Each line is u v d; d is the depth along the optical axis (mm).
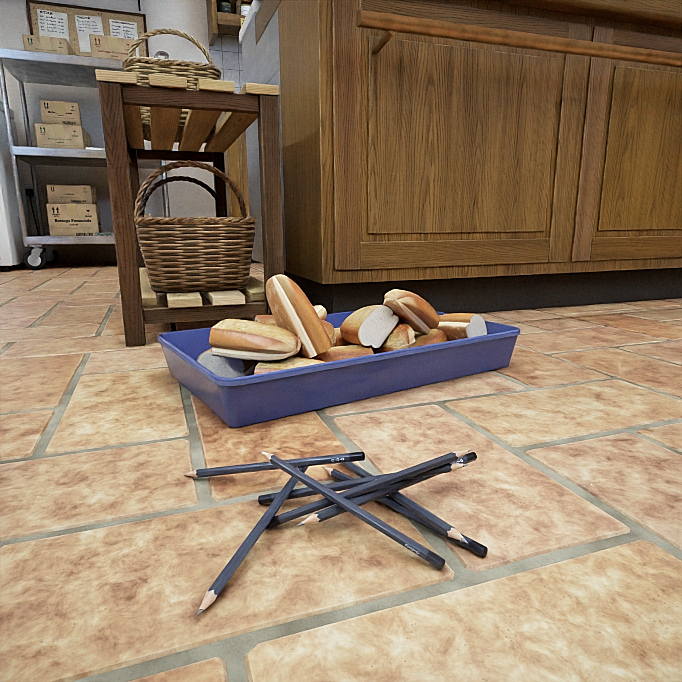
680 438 558
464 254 1225
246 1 3077
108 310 1425
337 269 1125
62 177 3110
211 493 451
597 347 967
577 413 631
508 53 1156
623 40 1249
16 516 415
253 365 784
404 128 1110
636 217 1381
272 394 598
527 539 381
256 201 1760
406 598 324
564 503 429
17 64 2570
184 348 819
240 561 344
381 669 271
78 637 293
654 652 281
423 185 1153
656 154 1359
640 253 1411
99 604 318
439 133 1140
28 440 561
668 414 627
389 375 692
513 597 322
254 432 579
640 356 897
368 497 405
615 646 285
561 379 768
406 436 566
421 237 1183
